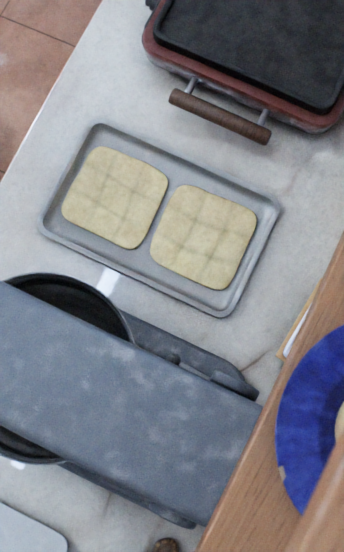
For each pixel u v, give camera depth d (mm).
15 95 2041
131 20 1130
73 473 1025
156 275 1066
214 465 682
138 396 694
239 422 688
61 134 1101
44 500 1019
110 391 697
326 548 280
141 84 1113
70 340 710
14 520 998
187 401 691
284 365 621
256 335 1054
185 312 1060
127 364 701
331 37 1031
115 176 1084
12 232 1079
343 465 285
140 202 1077
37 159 1096
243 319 1058
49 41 2067
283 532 588
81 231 1077
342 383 596
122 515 1016
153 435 687
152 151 1092
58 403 699
